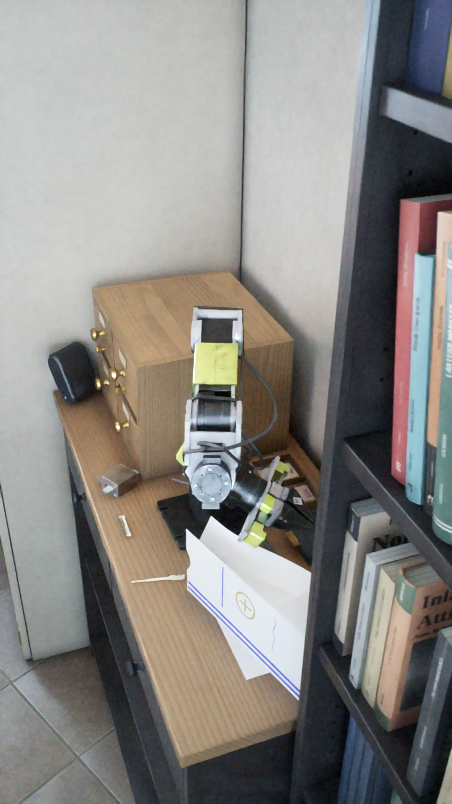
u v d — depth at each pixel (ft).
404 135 1.974
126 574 4.108
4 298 5.229
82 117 4.811
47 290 5.306
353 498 2.603
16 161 4.807
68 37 4.555
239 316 4.012
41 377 5.628
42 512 6.250
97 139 4.910
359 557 2.637
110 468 4.885
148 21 4.663
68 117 4.782
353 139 1.992
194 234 5.475
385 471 2.299
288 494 3.804
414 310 1.981
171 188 5.244
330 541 2.673
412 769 2.443
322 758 3.388
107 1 4.531
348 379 2.326
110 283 5.442
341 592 2.787
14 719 6.564
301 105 4.375
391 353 2.334
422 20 1.767
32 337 5.444
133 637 4.218
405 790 2.462
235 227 5.559
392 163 2.004
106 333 5.030
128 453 5.022
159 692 3.492
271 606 3.374
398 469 2.232
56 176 4.938
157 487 4.729
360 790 3.097
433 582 2.293
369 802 3.125
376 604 2.526
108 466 4.903
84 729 6.490
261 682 3.540
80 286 5.375
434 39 1.743
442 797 2.293
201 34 4.806
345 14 3.767
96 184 5.053
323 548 2.679
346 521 2.650
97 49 4.643
